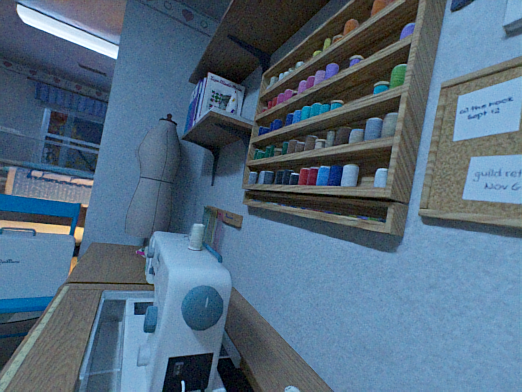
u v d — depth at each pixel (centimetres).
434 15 43.6
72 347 49.1
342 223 52.0
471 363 33.8
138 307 69.6
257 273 87.5
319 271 61.1
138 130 168.9
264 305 80.1
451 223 38.2
